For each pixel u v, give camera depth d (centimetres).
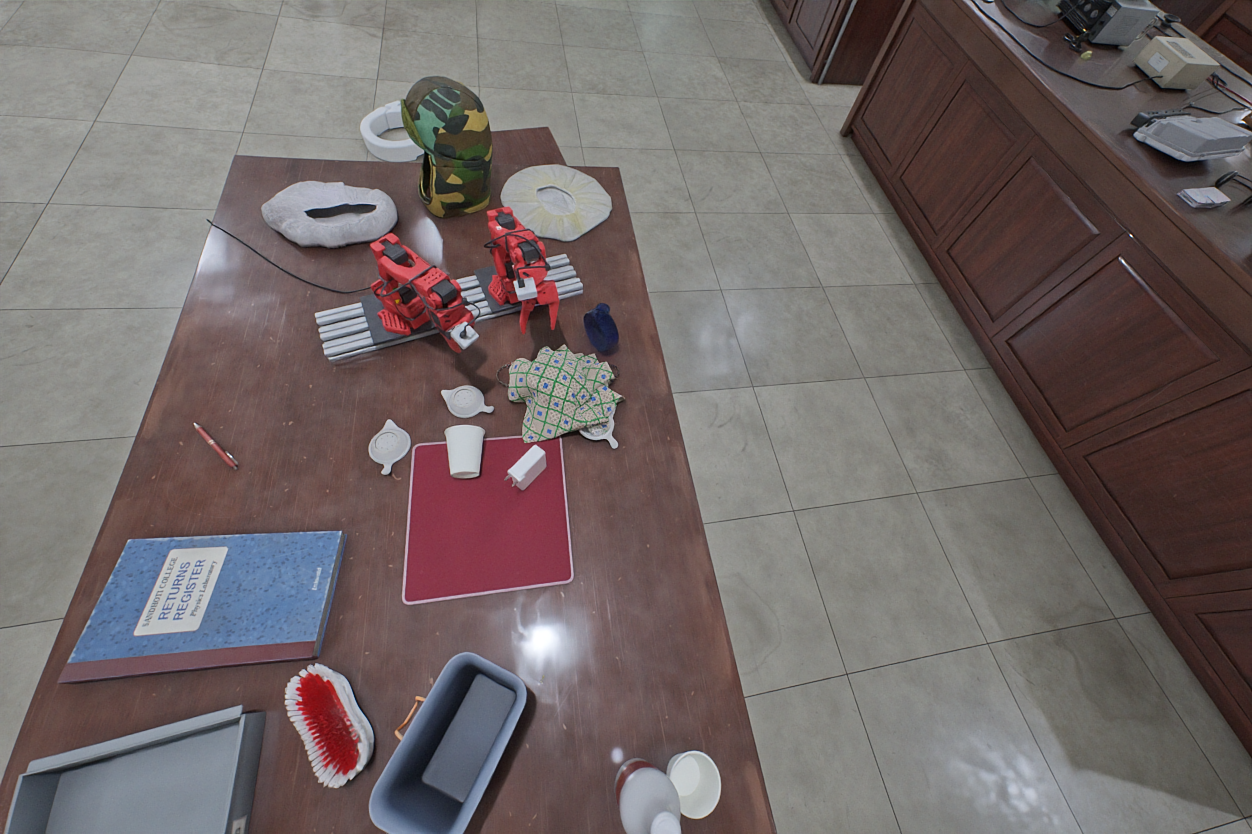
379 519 91.2
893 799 150.2
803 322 244.1
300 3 315.0
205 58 273.9
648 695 83.6
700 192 283.5
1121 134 194.1
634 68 341.3
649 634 88.4
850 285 263.0
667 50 360.7
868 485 203.5
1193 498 175.2
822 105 354.5
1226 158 194.4
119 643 74.9
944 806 151.5
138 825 67.5
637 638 87.8
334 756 69.7
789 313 245.7
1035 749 163.5
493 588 88.1
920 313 260.4
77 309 189.7
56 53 256.6
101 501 158.4
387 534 90.1
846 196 303.2
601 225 139.8
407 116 113.0
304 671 73.9
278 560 83.2
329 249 120.9
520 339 116.1
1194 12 385.7
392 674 79.6
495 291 115.5
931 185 269.7
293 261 117.4
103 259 202.1
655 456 106.3
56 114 236.4
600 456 104.3
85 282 195.8
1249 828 162.5
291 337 107.3
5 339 180.0
